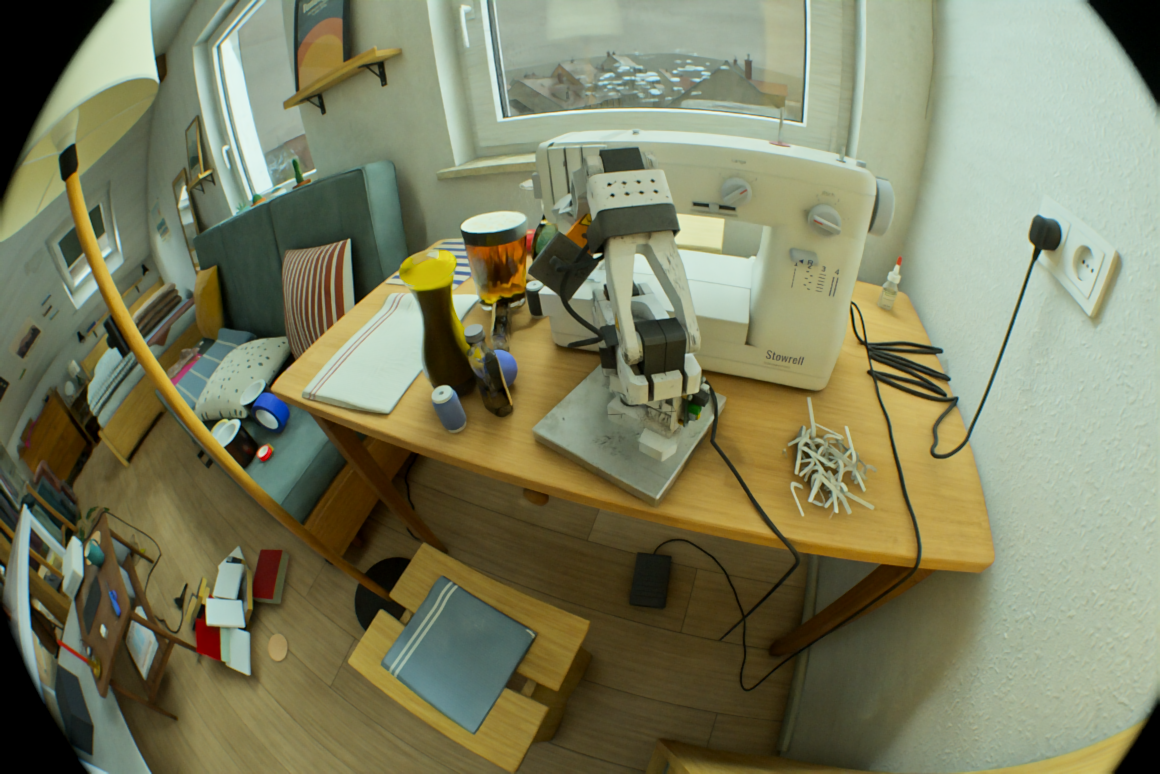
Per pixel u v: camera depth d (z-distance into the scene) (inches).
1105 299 5.20
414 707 17.47
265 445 33.59
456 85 30.91
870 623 21.37
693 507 14.35
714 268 19.78
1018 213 10.48
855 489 13.99
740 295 17.76
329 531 35.90
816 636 24.51
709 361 18.59
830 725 19.63
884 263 28.73
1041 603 6.81
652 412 15.25
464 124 34.51
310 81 27.12
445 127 32.53
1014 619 8.08
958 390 17.58
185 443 59.39
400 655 19.82
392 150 35.74
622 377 11.19
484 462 16.49
